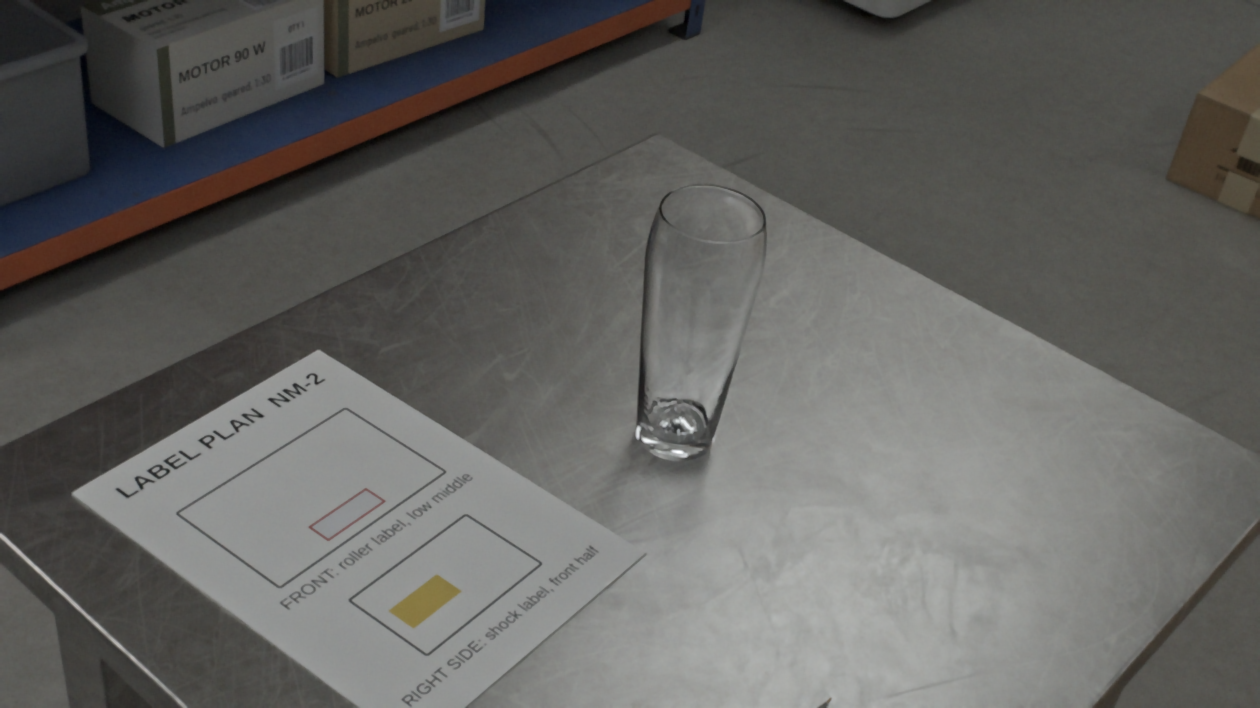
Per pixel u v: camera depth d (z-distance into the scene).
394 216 2.145
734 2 2.789
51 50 1.834
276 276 2.010
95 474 0.725
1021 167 2.435
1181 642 1.673
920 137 2.476
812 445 0.796
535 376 0.816
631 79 2.524
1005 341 0.885
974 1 2.902
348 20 2.183
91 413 0.758
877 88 2.590
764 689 0.667
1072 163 2.463
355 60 2.230
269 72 2.113
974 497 0.778
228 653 0.652
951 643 0.700
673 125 2.422
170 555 0.690
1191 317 2.160
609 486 0.756
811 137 2.439
